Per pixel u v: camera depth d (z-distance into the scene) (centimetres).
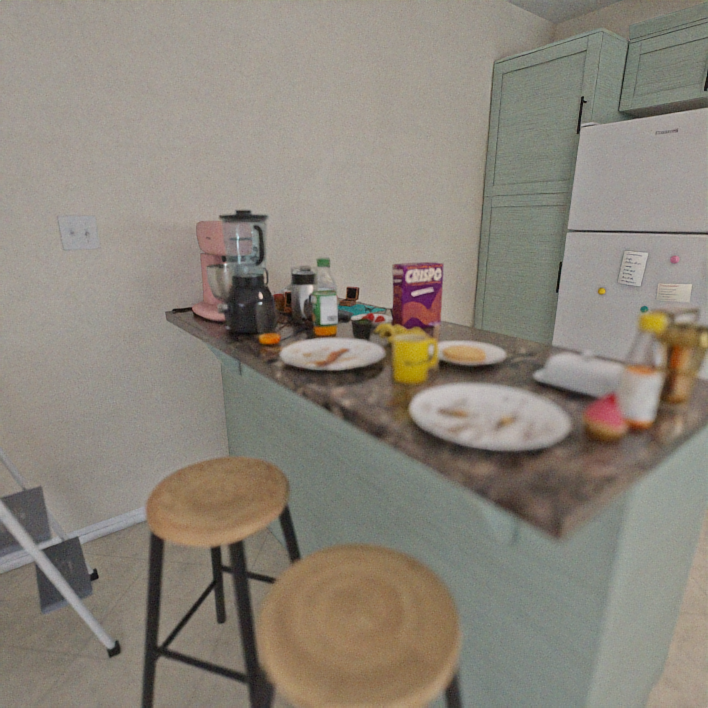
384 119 226.0
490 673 100.7
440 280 149.3
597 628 77.7
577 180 221.4
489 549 94.1
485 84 262.7
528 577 87.4
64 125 150.0
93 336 169.8
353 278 237.5
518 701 95.5
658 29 220.1
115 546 183.2
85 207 158.8
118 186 163.4
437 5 229.3
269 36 183.0
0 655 137.6
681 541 97.4
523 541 86.8
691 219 188.3
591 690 81.5
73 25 145.4
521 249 270.0
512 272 277.5
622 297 214.9
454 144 259.0
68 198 155.2
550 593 84.0
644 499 73.8
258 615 151.1
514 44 269.5
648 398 78.0
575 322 235.1
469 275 294.3
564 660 84.3
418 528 111.5
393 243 248.6
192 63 168.5
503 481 63.7
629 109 236.3
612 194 210.2
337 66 204.0
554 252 254.3
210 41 170.5
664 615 104.7
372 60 214.1
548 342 267.1
